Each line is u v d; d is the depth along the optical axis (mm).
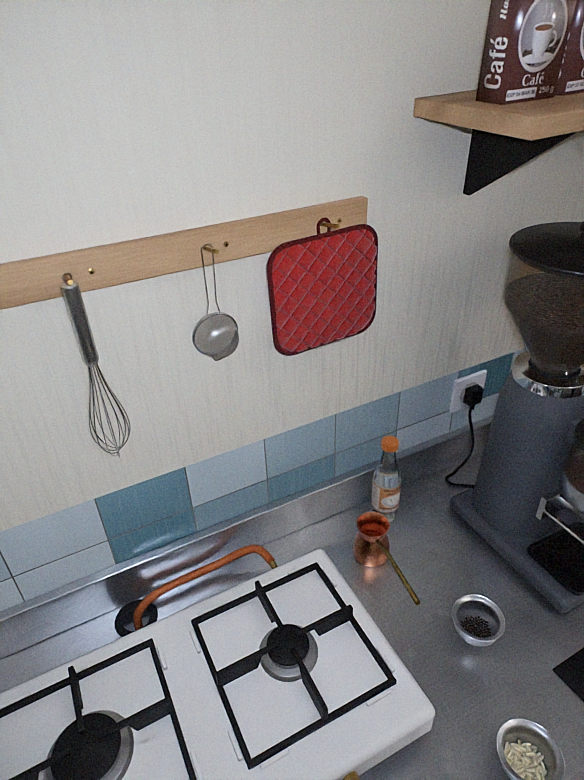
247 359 893
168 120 665
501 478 1020
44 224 660
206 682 806
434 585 1027
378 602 1002
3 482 805
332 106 749
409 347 1054
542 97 731
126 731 752
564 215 1066
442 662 910
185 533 1028
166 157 685
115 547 966
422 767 791
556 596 961
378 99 774
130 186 682
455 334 1095
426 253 955
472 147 878
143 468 908
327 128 761
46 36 576
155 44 622
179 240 725
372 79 756
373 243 857
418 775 783
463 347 1126
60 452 823
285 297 830
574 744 810
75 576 958
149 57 625
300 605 901
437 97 789
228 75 671
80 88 611
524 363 946
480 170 876
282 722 759
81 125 628
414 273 965
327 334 903
